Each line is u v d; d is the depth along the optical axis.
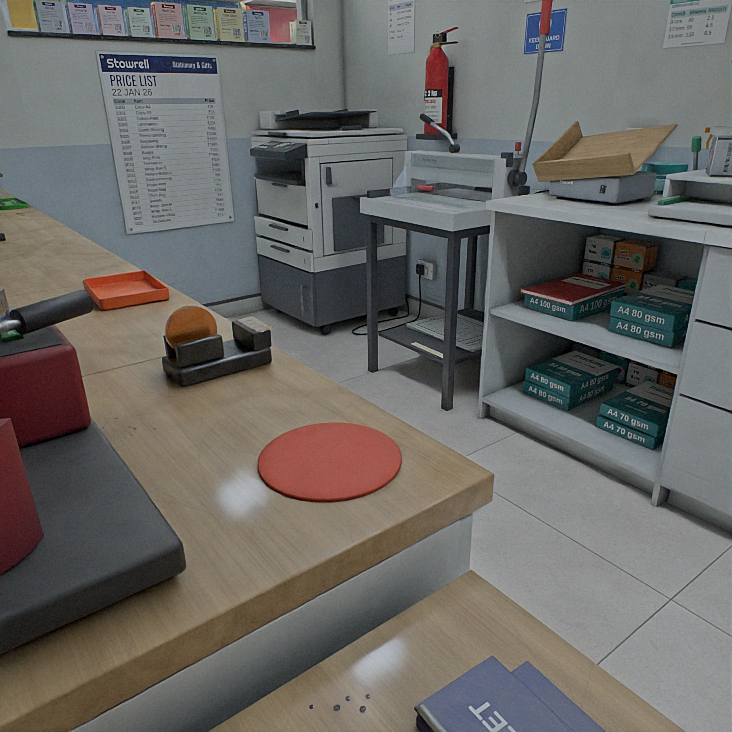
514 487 1.981
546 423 2.172
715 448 1.659
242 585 0.405
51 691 0.333
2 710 0.323
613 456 1.964
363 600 0.468
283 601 0.415
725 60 2.004
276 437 0.580
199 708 0.398
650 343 1.895
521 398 2.359
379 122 3.450
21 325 0.494
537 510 1.868
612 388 2.417
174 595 0.398
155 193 3.147
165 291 1.004
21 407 0.493
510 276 2.249
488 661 0.398
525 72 2.615
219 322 0.902
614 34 2.272
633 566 1.637
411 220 2.322
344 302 3.303
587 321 2.093
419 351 2.578
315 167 2.937
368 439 0.570
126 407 0.649
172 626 0.374
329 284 3.205
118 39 2.824
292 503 0.488
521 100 2.666
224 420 0.619
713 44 2.020
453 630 0.443
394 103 3.313
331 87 3.573
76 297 0.530
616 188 1.881
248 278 3.634
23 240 1.493
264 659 0.421
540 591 1.558
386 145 3.148
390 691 0.398
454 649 0.428
